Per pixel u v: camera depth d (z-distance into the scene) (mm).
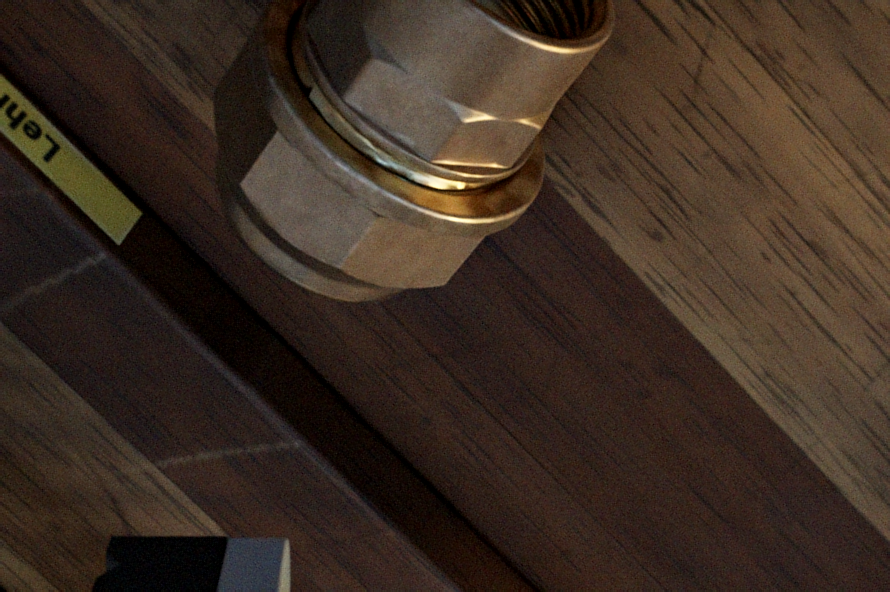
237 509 362
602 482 360
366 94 276
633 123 317
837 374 334
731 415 344
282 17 291
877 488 345
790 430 343
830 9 298
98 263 338
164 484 363
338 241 285
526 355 348
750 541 358
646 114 316
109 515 371
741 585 365
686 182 321
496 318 346
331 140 278
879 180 312
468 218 284
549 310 342
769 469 348
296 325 358
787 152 313
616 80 314
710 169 318
